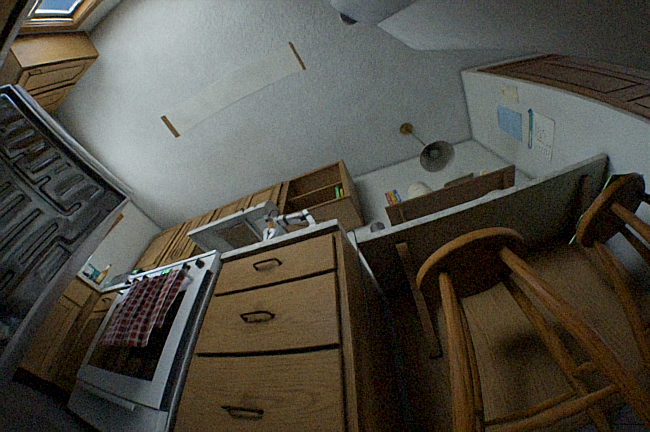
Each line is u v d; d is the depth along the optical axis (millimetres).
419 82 1670
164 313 710
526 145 1220
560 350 360
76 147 623
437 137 1996
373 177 2161
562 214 818
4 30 268
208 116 1824
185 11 1235
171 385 529
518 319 752
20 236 376
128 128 1843
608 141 582
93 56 1217
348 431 341
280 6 1285
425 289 621
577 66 888
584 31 81
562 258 821
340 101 1800
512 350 673
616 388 138
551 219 837
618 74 632
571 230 831
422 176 1867
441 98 1749
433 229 863
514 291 529
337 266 724
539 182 715
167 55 1454
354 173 2264
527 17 117
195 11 1248
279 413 401
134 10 1144
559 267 802
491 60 1477
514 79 1046
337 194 1703
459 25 215
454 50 1464
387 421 503
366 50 1518
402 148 2082
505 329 751
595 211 443
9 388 379
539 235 904
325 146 2074
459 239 516
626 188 380
